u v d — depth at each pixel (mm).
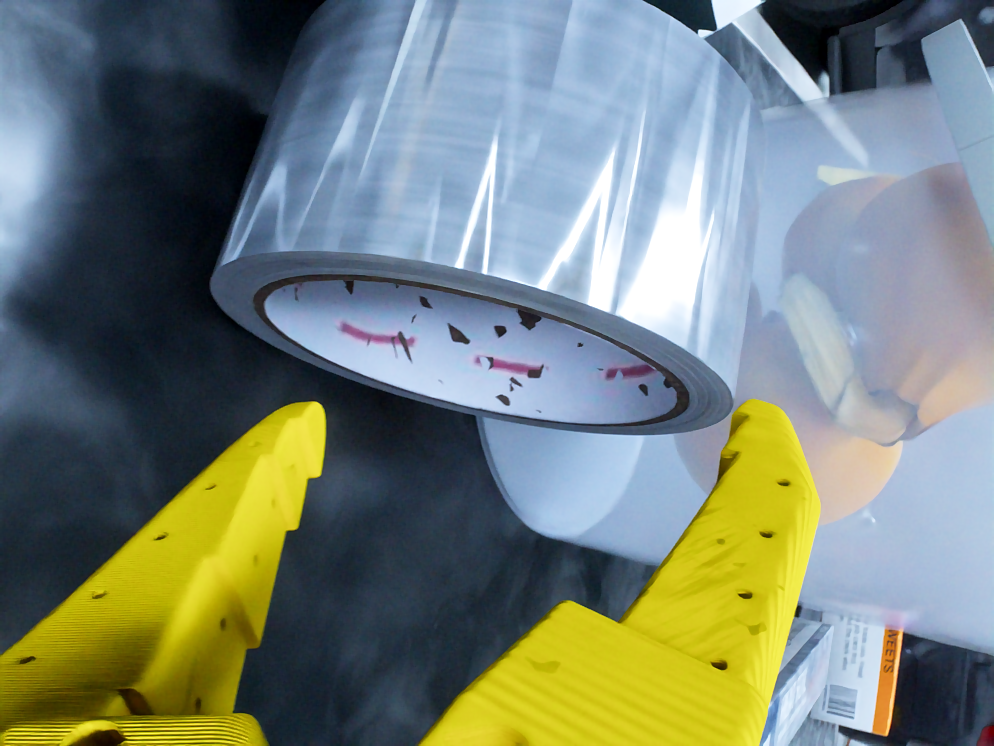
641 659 52
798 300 193
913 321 176
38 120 131
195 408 165
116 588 76
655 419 168
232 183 169
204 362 166
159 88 152
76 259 140
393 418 221
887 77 3011
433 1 117
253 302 146
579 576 329
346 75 120
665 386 165
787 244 265
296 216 114
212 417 169
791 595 72
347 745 211
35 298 134
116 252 147
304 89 126
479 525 262
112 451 148
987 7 2741
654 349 120
